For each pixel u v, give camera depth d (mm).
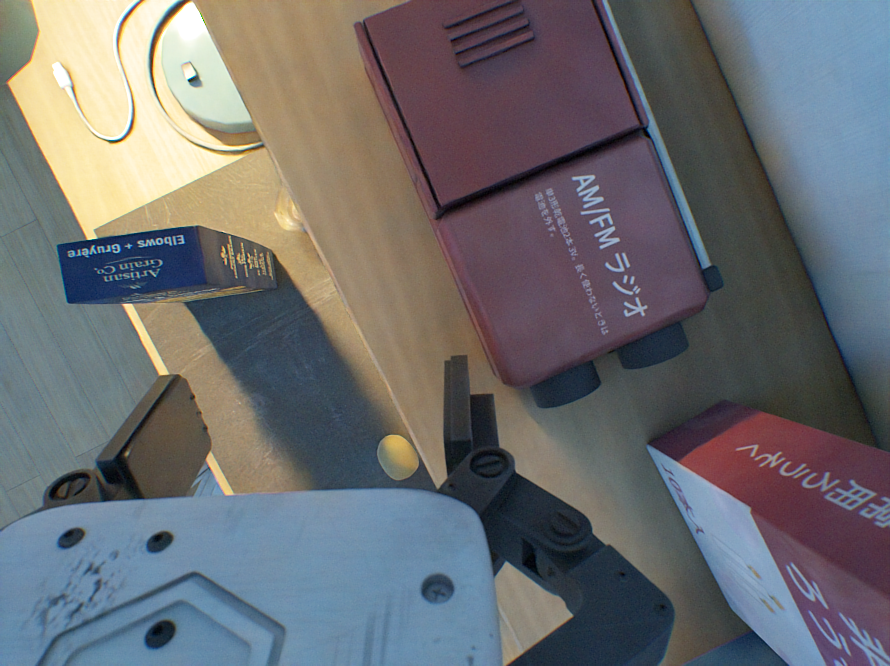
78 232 1459
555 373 184
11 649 83
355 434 626
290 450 622
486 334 182
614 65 176
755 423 189
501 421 213
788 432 173
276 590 88
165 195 596
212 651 81
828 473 146
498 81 174
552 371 183
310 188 203
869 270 189
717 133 212
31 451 1485
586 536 116
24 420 1479
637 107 178
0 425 1476
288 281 611
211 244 420
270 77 200
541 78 175
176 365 608
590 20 174
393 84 172
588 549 117
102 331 1479
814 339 220
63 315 1470
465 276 179
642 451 218
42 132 586
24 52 369
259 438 619
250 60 199
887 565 110
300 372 618
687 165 212
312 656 79
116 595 90
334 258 205
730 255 215
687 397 218
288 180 202
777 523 138
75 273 395
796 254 217
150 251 397
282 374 616
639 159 178
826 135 180
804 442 164
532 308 179
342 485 629
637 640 99
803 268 218
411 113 172
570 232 178
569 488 217
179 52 568
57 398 1482
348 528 98
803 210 206
